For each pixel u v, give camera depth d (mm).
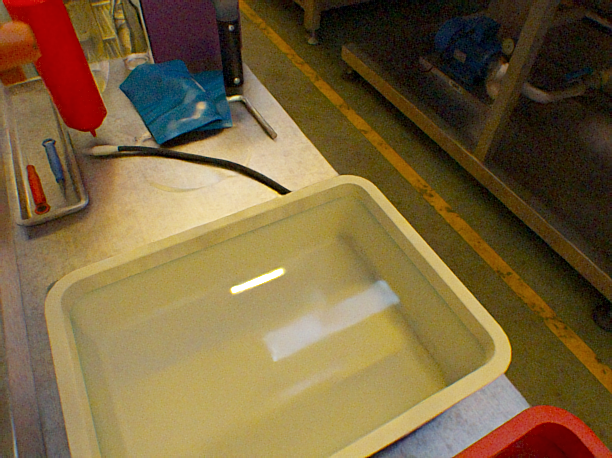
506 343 309
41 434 353
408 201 1763
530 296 1487
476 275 1539
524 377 1305
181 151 587
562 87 1760
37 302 436
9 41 122
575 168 1673
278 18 2771
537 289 1506
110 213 514
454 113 1883
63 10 470
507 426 273
